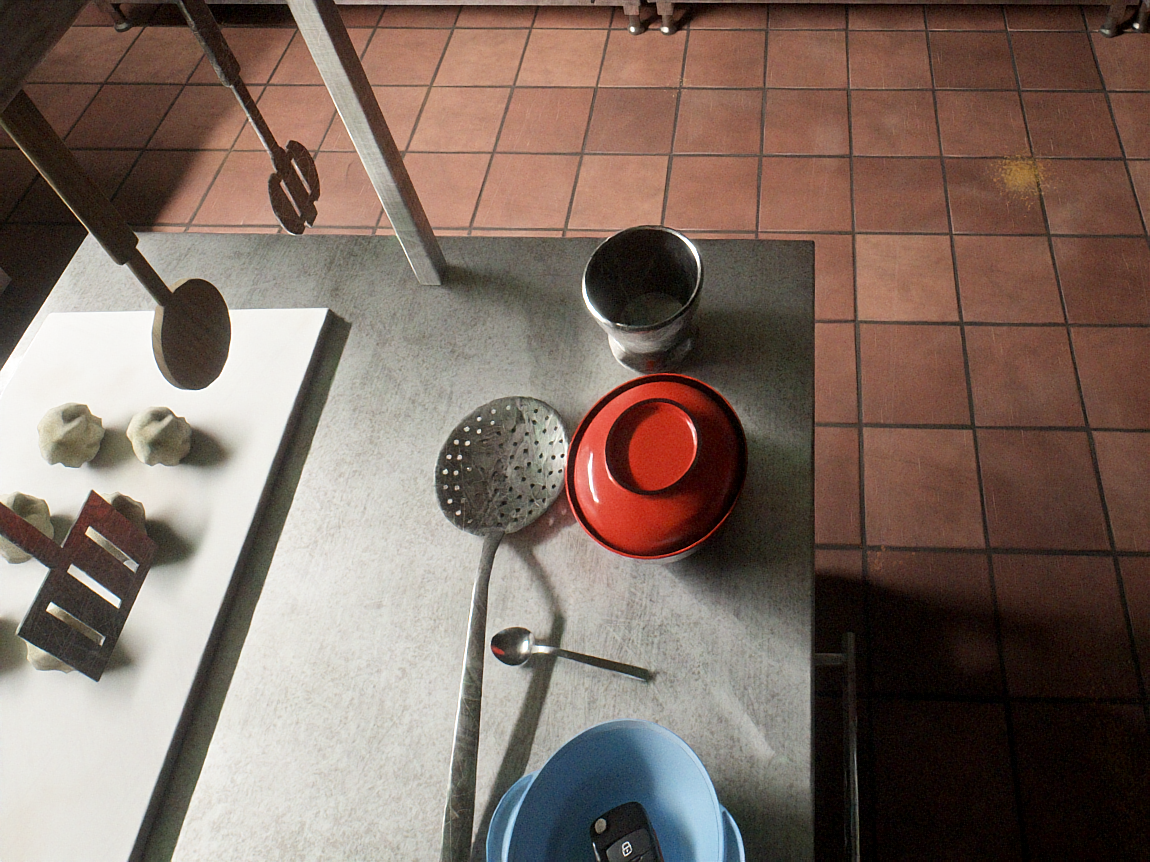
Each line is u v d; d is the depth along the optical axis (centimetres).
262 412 89.8
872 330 194.4
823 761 144.3
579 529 83.4
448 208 217.6
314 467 87.6
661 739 69.1
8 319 199.4
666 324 86.2
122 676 74.9
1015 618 157.4
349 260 103.2
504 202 218.5
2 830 68.3
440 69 248.9
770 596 79.5
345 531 83.6
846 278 203.0
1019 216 213.4
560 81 245.2
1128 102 236.9
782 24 258.7
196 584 79.5
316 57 78.8
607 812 67.5
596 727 68.9
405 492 85.9
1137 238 208.9
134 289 101.2
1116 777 142.3
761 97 240.2
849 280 202.7
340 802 70.3
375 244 104.6
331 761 72.0
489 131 233.7
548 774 67.5
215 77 248.3
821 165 224.6
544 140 231.3
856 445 177.9
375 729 73.4
